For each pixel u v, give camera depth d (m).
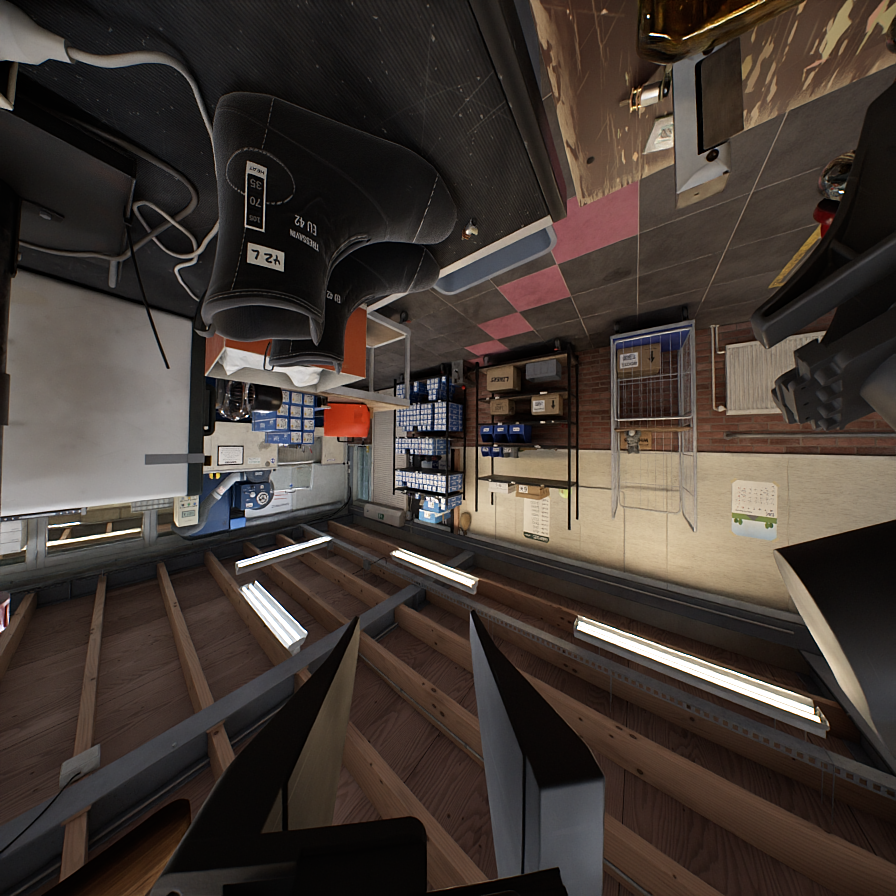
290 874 0.055
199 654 2.654
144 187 0.354
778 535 2.574
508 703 0.091
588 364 3.567
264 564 4.116
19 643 2.648
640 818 1.509
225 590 3.714
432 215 0.347
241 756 0.073
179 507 3.479
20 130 0.264
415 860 0.057
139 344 0.649
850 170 0.127
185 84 0.249
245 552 5.021
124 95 0.255
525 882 0.058
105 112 0.268
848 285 0.114
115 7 0.200
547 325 2.865
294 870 0.055
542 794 0.068
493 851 1.389
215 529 4.167
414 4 0.204
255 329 0.296
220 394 0.896
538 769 0.072
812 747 1.538
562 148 1.133
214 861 0.054
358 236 0.315
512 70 0.242
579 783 0.069
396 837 0.059
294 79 0.248
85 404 0.577
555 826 0.068
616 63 0.226
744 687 1.829
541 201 0.377
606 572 3.470
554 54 0.222
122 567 3.677
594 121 0.270
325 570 4.286
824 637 0.112
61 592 3.416
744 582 2.713
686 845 1.392
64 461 0.552
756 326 0.134
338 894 0.052
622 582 3.321
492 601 3.694
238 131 0.243
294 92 0.258
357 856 0.057
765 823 1.351
